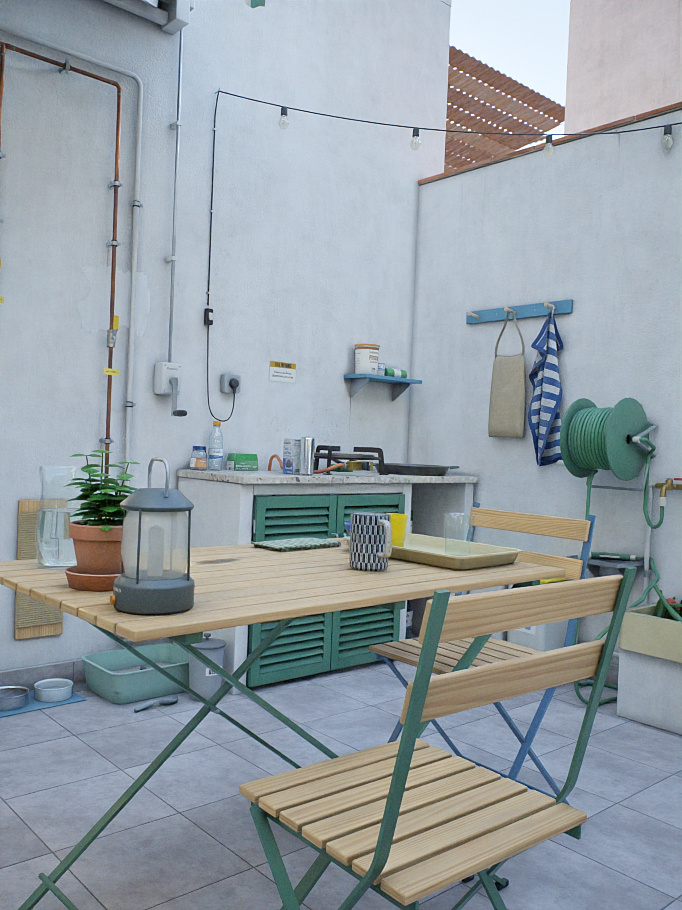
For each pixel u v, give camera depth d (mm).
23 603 2972
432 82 4326
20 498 2971
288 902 1128
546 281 3674
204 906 1674
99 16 3090
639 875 1868
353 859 1036
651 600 3271
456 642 2179
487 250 3933
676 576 3194
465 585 1542
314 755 2502
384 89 4095
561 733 2787
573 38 6805
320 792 1213
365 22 3990
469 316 3989
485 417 3926
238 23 3503
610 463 3068
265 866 1841
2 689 2882
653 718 2889
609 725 2889
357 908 1689
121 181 3178
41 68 2953
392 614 3587
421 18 4249
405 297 4261
